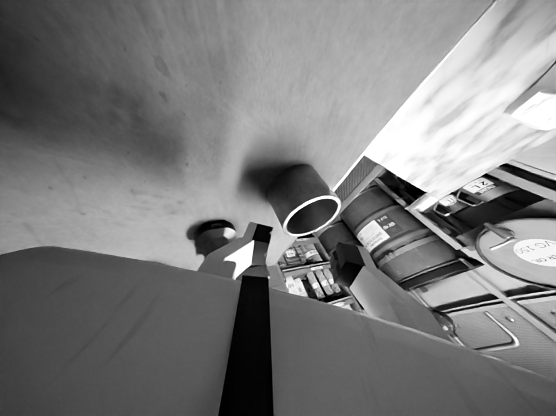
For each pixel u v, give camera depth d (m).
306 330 0.051
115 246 0.148
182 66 0.082
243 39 0.082
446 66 0.205
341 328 0.053
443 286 1.989
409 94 0.134
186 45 0.078
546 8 0.202
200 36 0.078
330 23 0.090
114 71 0.078
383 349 0.051
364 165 1.701
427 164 0.340
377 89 0.122
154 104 0.088
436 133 0.281
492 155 0.391
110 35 0.072
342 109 0.123
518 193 1.654
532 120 0.319
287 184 0.137
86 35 0.072
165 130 0.097
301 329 0.051
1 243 0.120
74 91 0.080
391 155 0.285
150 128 0.095
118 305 0.050
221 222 0.165
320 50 0.095
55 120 0.085
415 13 0.101
